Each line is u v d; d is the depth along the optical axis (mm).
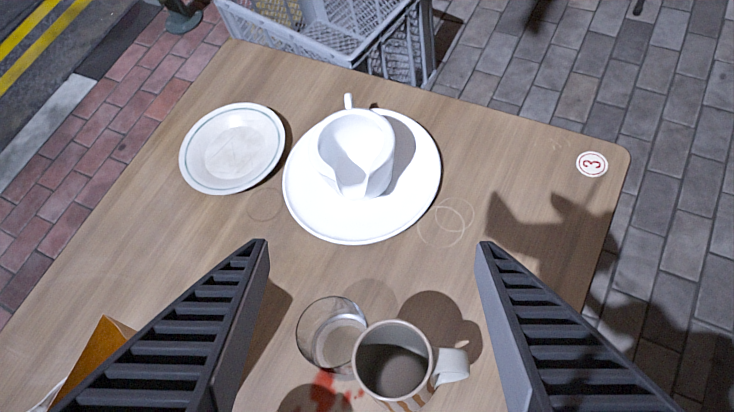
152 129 1933
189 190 826
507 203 730
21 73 2214
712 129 1576
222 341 143
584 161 742
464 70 1836
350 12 2074
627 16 1848
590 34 1831
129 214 821
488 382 619
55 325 745
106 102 2047
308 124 854
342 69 902
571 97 1711
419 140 789
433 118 821
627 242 1446
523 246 695
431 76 1839
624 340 1322
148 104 2000
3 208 1862
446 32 1942
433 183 745
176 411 125
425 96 845
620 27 1830
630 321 1343
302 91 891
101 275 775
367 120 736
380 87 869
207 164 841
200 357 142
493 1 1984
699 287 1358
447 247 711
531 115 1703
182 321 151
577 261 674
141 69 2104
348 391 639
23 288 1680
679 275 1382
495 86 1783
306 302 704
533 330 149
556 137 769
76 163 1914
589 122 1656
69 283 776
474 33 1918
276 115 846
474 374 626
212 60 964
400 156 788
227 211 795
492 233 711
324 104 869
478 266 192
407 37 1587
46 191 1865
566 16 1888
